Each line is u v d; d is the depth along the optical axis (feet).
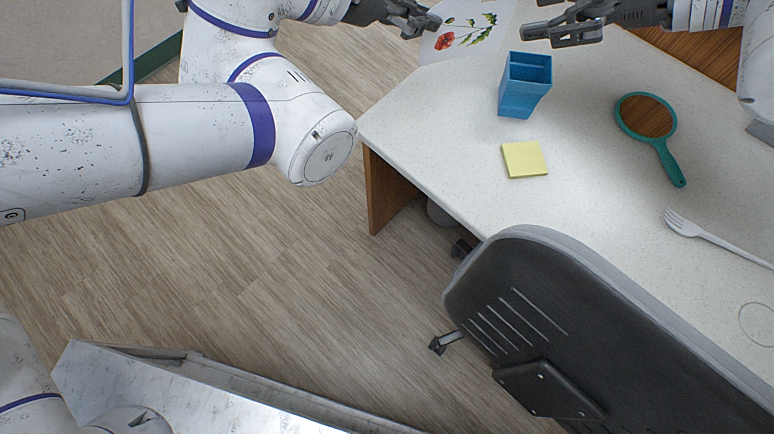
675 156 2.501
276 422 2.375
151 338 4.372
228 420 2.379
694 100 2.678
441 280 4.631
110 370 2.492
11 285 4.610
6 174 0.717
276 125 1.206
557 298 1.421
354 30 6.236
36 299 4.545
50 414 1.771
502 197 2.387
